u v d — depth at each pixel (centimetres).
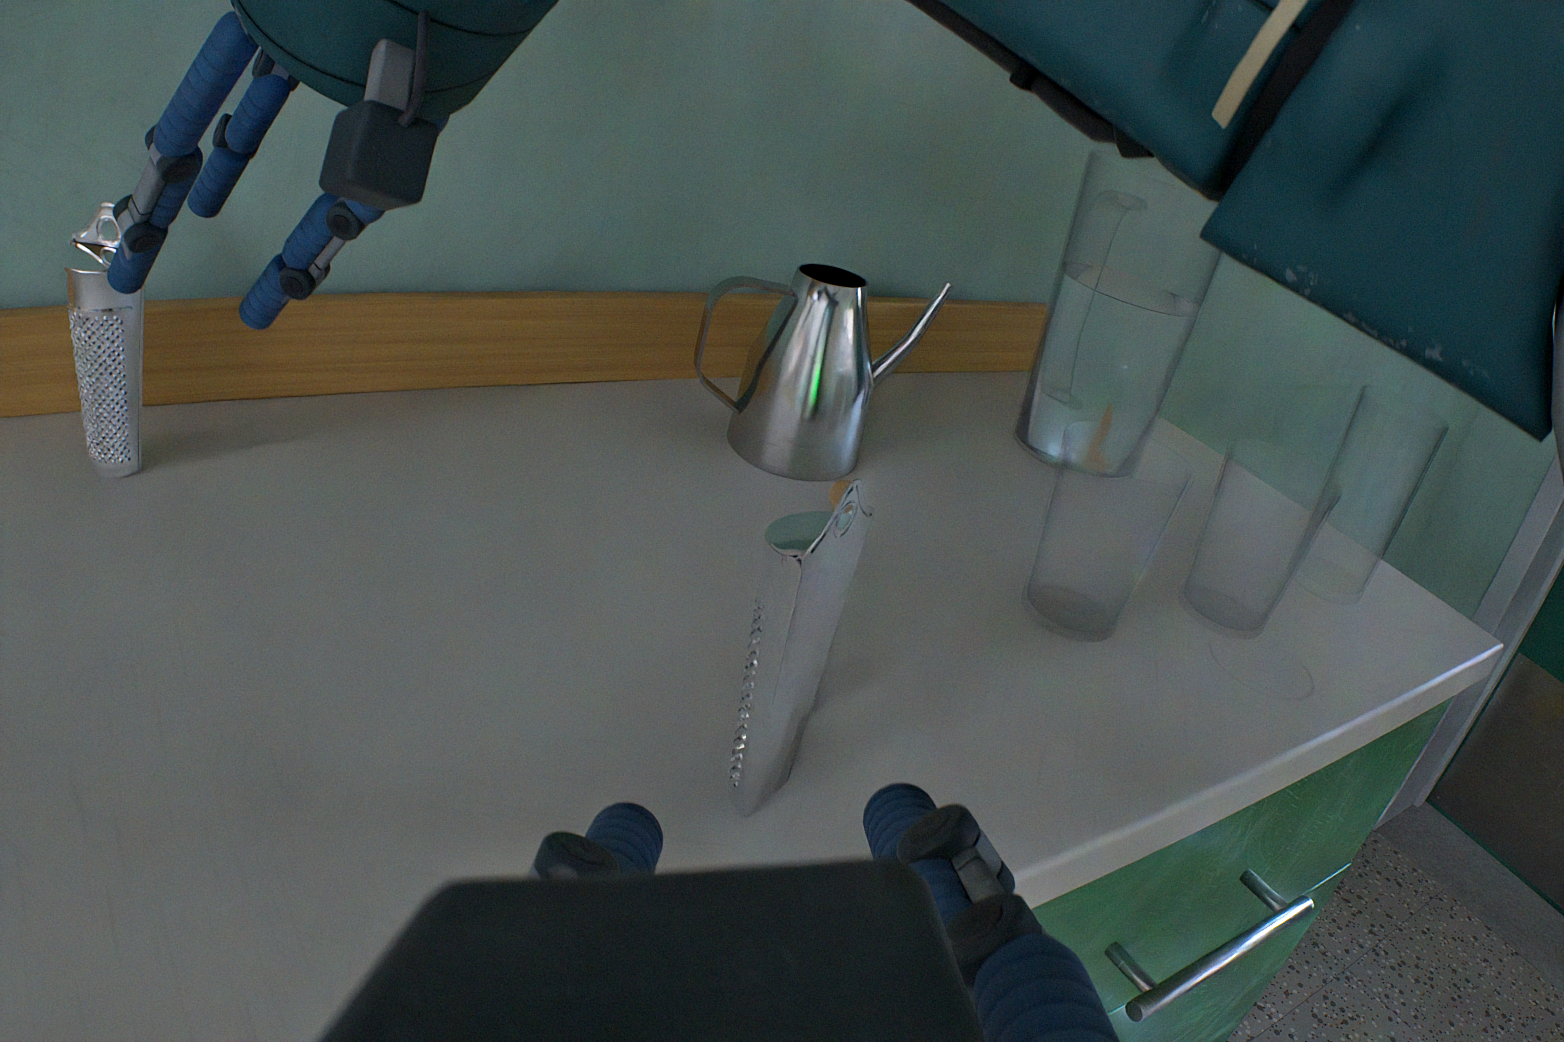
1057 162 89.7
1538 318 14.8
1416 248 15.7
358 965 30.7
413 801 37.2
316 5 27.2
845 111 76.4
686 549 56.5
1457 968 162.4
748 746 38.9
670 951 5.3
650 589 52.5
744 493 63.4
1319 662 60.2
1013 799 44.4
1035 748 47.8
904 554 61.0
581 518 57.0
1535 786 182.8
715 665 48.3
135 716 37.1
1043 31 18.4
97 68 49.7
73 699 36.8
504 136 64.6
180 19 50.9
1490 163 14.4
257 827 34.3
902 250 86.0
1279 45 15.5
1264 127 16.7
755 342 66.1
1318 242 16.7
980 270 91.5
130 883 30.7
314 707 40.1
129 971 28.0
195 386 58.2
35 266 53.0
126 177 53.6
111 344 46.5
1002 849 41.6
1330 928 167.5
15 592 41.0
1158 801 46.0
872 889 5.9
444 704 42.1
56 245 53.1
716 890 6.1
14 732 34.5
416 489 55.9
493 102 63.1
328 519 51.6
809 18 71.0
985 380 90.6
